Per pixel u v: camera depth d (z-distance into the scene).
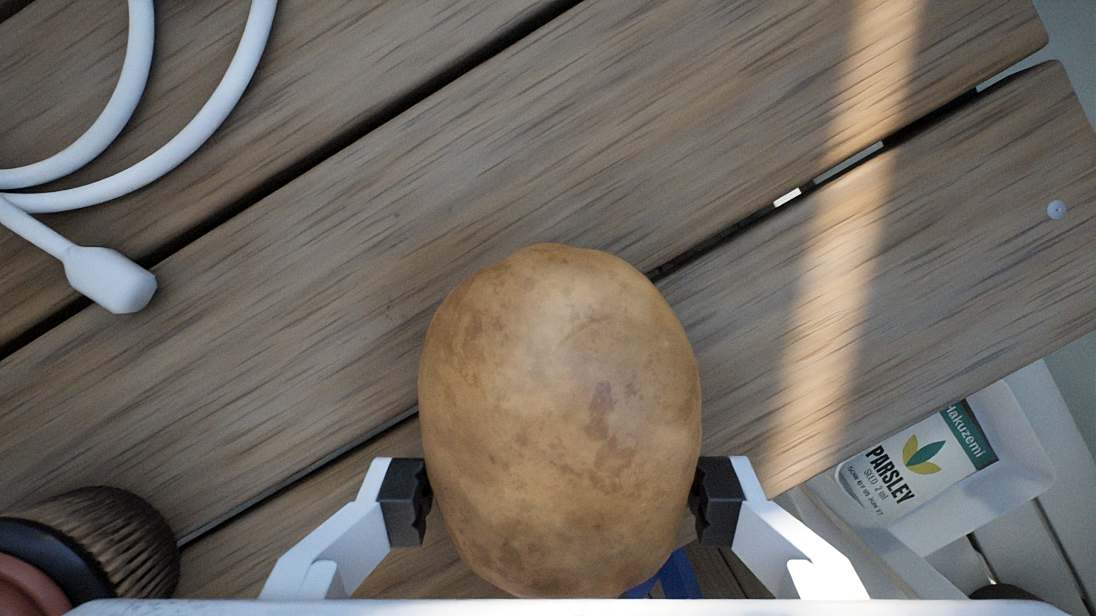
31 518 0.154
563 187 0.168
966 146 0.164
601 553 0.119
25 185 0.168
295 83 0.167
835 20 0.161
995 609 0.094
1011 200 0.166
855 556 0.462
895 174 0.166
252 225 0.172
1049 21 0.332
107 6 0.165
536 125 0.166
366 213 0.171
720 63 0.163
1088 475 0.450
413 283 0.173
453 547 0.182
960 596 0.230
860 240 0.168
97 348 0.177
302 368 0.177
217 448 0.180
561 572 0.123
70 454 0.182
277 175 0.173
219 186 0.171
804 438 0.175
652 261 0.170
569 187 0.168
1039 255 0.167
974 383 0.172
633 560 0.121
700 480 0.138
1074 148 0.164
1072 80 0.338
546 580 0.125
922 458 0.434
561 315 0.109
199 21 0.165
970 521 0.417
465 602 0.098
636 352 0.110
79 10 0.166
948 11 0.160
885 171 0.166
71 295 0.176
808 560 0.113
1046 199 0.165
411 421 0.180
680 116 0.165
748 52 0.163
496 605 0.097
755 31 0.162
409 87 0.167
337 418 0.178
